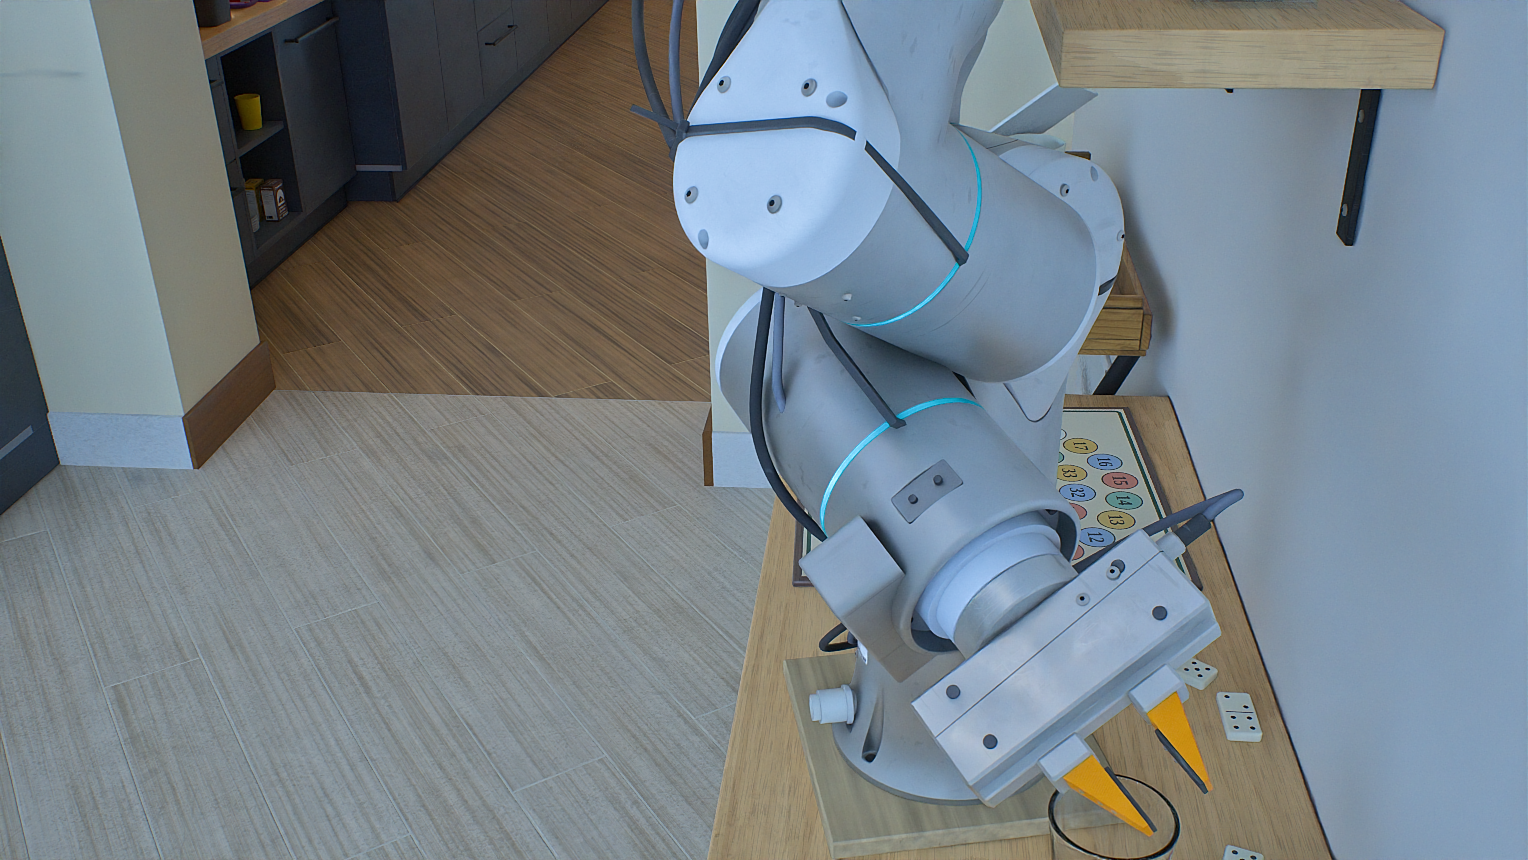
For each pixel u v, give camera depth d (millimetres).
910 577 624
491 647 2421
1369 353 878
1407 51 770
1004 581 615
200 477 2977
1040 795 950
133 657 2413
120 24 2689
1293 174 1064
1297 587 1021
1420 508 785
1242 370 1205
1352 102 928
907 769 948
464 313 3760
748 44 587
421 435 3132
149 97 2797
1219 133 1324
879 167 559
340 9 4344
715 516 2798
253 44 3928
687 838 2005
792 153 558
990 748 595
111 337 2898
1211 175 1353
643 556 2671
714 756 2160
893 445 648
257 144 3867
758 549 2687
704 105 596
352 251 4204
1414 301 804
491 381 3377
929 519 624
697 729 2218
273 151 4064
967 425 654
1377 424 859
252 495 2904
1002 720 600
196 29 2972
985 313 643
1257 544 1138
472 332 3644
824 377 680
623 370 3421
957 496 624
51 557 2704
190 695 2317
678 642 2424
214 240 3073
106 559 2694
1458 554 730
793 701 1046
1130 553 613
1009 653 613
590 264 4075
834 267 577
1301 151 1045
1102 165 2122
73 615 2529
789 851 928
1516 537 662
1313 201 1010
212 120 3050
